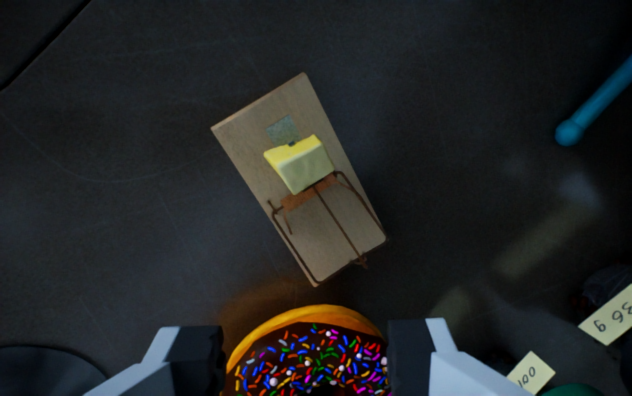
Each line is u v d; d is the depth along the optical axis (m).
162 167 0.240
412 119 0.271
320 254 0.278
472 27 0.261
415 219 0.297
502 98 0.283
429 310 0.328
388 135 0.270
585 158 0.318
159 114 0.231
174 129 0.235
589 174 0.324
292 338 0.260
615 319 0.318
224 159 0.247
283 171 0.231
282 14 0.231
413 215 0.295
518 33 0.271
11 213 0.229
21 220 0.232
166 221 0.251
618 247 0.358
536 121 0.296
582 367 0.398
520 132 0.296
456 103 0.275
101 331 0.263
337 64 0.247
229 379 0.261
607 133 0.315
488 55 0.270
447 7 0.253
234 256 0.269
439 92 0.269
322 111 0.247
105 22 0.212
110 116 0.225
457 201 0.301
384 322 0.320
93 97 0.221
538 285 0.350
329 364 0.262
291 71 0.241
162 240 0.254
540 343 0.374
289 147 0.235
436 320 0.132
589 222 0.341
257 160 0.246
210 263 0.267
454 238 0.311
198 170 0.246
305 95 0.241
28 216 0.232
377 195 0.282
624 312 0.318
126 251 0.251
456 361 0.116
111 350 0.269
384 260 0.301
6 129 0.217
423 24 0.253
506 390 0.106
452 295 0.329
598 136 0.314
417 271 0.313
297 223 0.266
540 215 0.325
